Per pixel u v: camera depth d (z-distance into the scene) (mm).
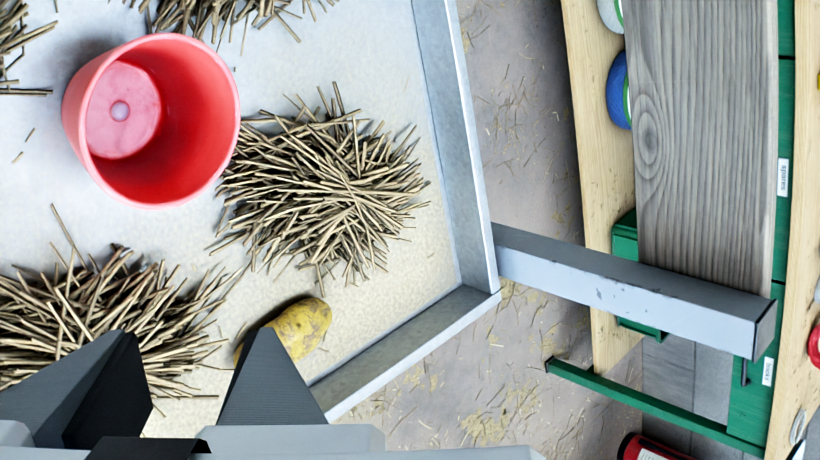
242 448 69
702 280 613
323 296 635
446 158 707
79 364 95
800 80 1321
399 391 1939
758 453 1844
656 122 585
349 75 620
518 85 2004
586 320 2523
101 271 483
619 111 1959
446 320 721
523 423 2396
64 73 456
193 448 56
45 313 445
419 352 689
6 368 439
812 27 1273
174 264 545
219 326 580
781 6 1324
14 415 80
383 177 645
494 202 2038
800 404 1812
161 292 509
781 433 1735
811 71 1308
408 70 664
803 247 1484
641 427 3079
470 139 674
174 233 540
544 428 2499
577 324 2487
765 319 549
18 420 79
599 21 1890
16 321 445
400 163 644
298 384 89
